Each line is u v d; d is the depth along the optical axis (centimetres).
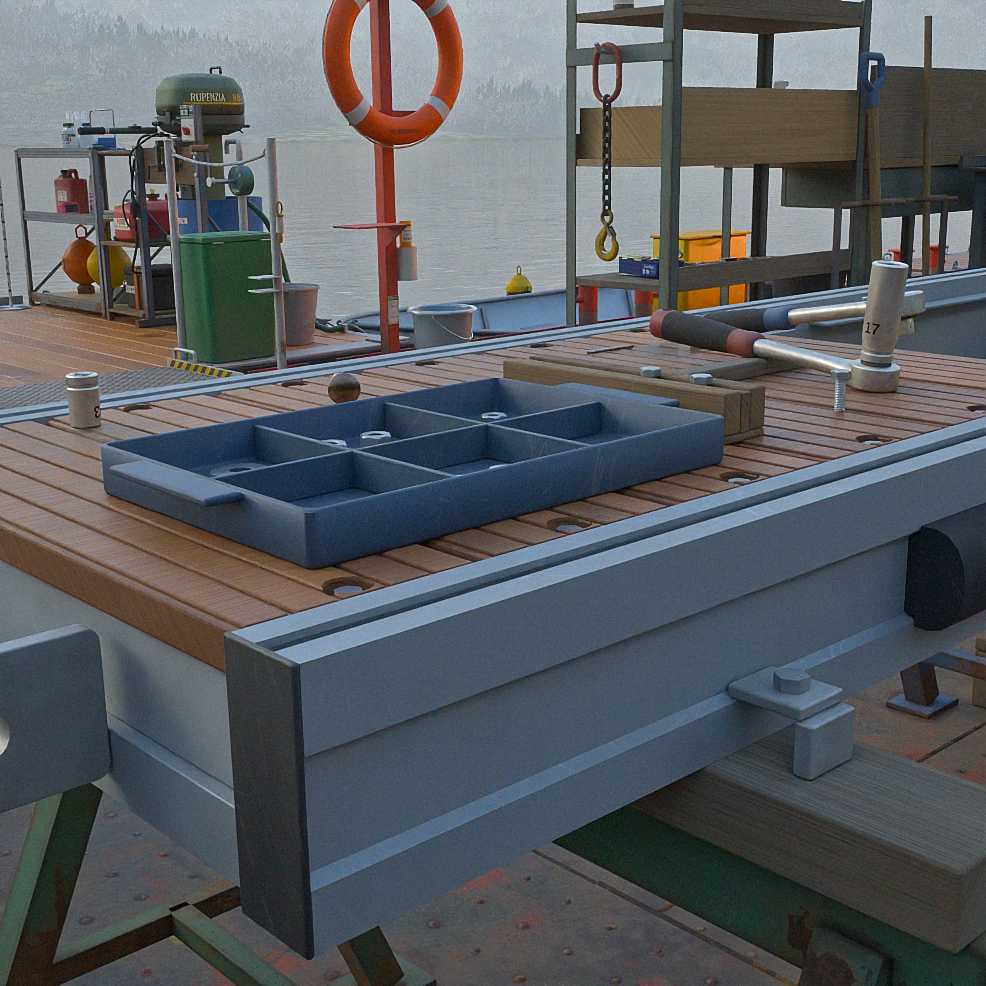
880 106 455.3
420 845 60.0
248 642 55.8
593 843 83.6
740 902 75.4
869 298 106.7
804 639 79.2
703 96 395.2
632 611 67.0
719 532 70.7
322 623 58.2
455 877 61.9
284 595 61.9
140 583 64.5
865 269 468.2
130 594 64.5
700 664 72.8
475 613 59.7
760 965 161.2
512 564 65.7
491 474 72.0
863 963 68.2
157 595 62.8
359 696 56.1
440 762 60.9
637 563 66.6
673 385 92.6
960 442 93.6
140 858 187.5
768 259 429.7
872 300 106.4
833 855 68.1
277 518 66.4
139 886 180.5
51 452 91.2
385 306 583.4
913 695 231.6
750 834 71.9
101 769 68.5
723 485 80.2
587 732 67.4
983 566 84.3
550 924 170.4
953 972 65.9
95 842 191.9
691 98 391.9
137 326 721.1
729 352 118.2
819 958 69.9
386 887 59.0
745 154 412.8
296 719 54.0
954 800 69.5
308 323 653.0
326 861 57.4
